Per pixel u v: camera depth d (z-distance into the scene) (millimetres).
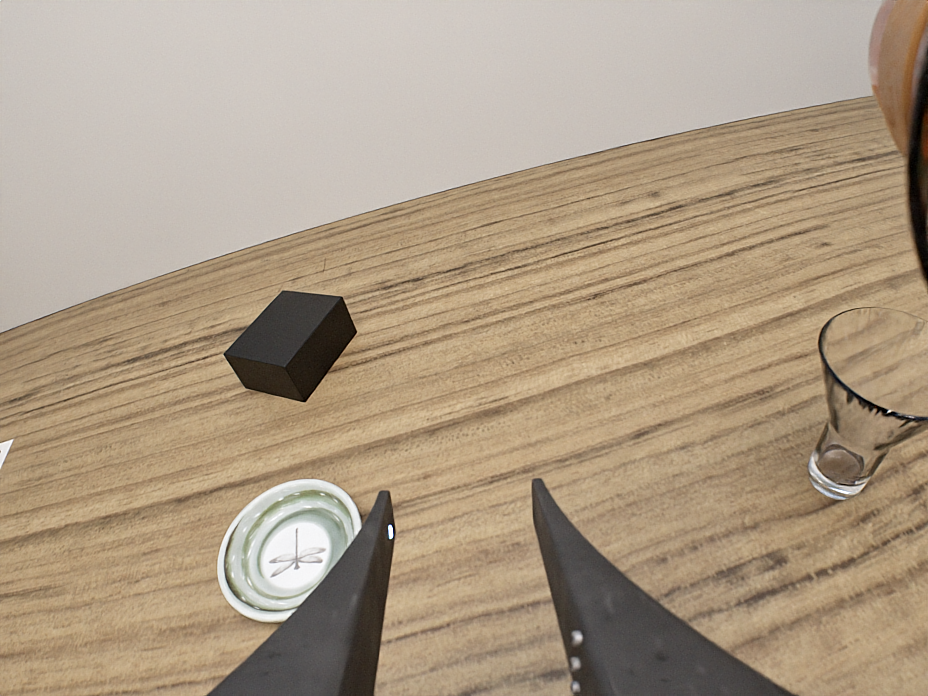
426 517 332
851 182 539
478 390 407
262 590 300
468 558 306
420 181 664
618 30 592
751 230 501
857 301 402
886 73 94
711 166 613
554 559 129
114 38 474
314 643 99
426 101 601
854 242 459
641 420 358
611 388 384
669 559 283
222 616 301
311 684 88
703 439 337
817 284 426
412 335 471
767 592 257
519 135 654
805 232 484
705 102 676
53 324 625
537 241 550
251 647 284
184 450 413
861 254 445
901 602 234
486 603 284
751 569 268
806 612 244
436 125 622
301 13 509
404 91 588
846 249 454
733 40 626
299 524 334
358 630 106
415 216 641
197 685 269
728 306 426
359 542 137
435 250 572
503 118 635
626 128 678
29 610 317
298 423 414
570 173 657
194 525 356
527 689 246
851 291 412
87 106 508
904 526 263
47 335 607
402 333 476
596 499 320
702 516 298
